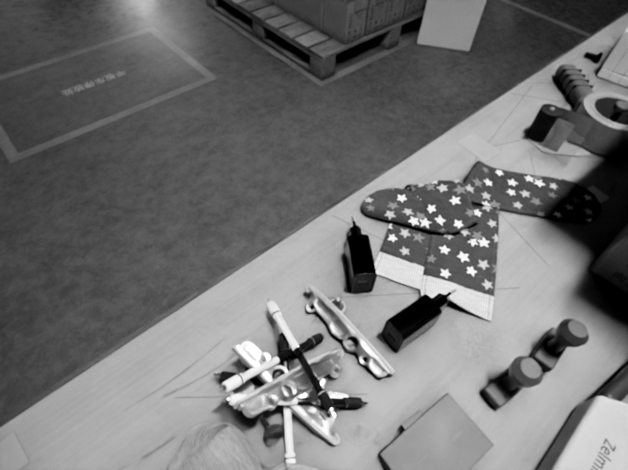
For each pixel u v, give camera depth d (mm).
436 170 603
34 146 1704
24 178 1589
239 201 1548
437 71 2157
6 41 2216
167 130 1793
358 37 2087
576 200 570
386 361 423
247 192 1578
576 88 701
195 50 2214
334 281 481
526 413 396
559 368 424
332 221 537
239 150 1726
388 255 502
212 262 1376
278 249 507
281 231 1466
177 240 1427
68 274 1330
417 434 367
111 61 2122
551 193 577
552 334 430
